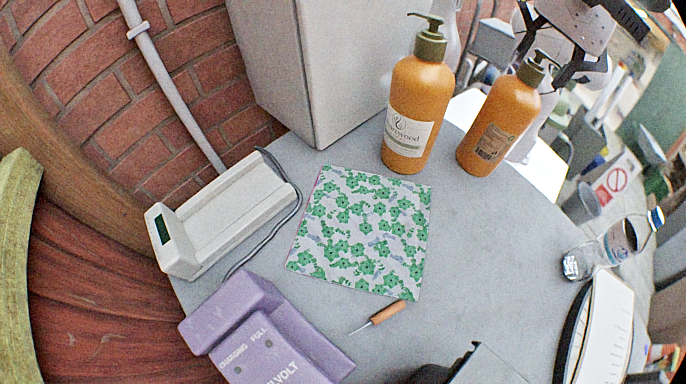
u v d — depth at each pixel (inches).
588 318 6.04
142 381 6.16
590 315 6.04
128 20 6.00
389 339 8.68
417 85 8.35
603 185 31.73
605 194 31.68
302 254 11.08
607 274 6.92
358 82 12.38
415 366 7.83
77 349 3.68
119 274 11.06
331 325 9.21
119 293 9.68
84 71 6.14
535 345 7.06
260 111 18.92
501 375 3.75
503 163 13.75
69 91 5.90
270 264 10.91
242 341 5.87
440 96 8.47
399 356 8.19
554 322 7.43
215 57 12.57
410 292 9.75
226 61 13.39
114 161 11.12
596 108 32.39
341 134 14.91
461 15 30.64
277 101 14.37
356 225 11.81
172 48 9.92
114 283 9.84
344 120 14.06
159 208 9.87
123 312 8.78
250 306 6.59
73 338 3.89
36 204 5.12
